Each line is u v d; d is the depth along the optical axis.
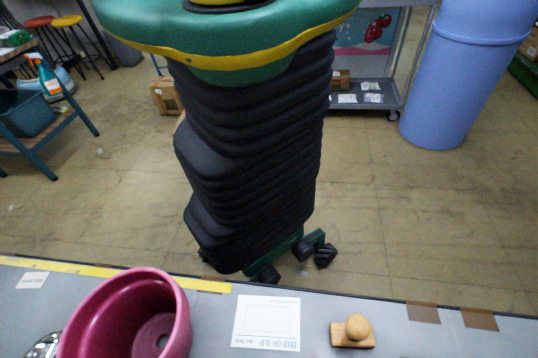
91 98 2.742
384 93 2.111
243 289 0.440
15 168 2.042
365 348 0.371
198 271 1.354
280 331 0.392
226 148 0.589
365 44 2.161
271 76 0.360
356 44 2.171
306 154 0.763
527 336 0.367
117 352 0.356
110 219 1.628
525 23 1.234
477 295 1.178
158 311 0.407
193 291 0.444
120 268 0.484
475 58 1.362
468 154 1.782
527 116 2.011
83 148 2.154
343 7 0.372
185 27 0.302
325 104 0.674
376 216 1.500
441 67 1.487
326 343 0.379
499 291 1.183
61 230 1.598
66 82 2.747
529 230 1.372
